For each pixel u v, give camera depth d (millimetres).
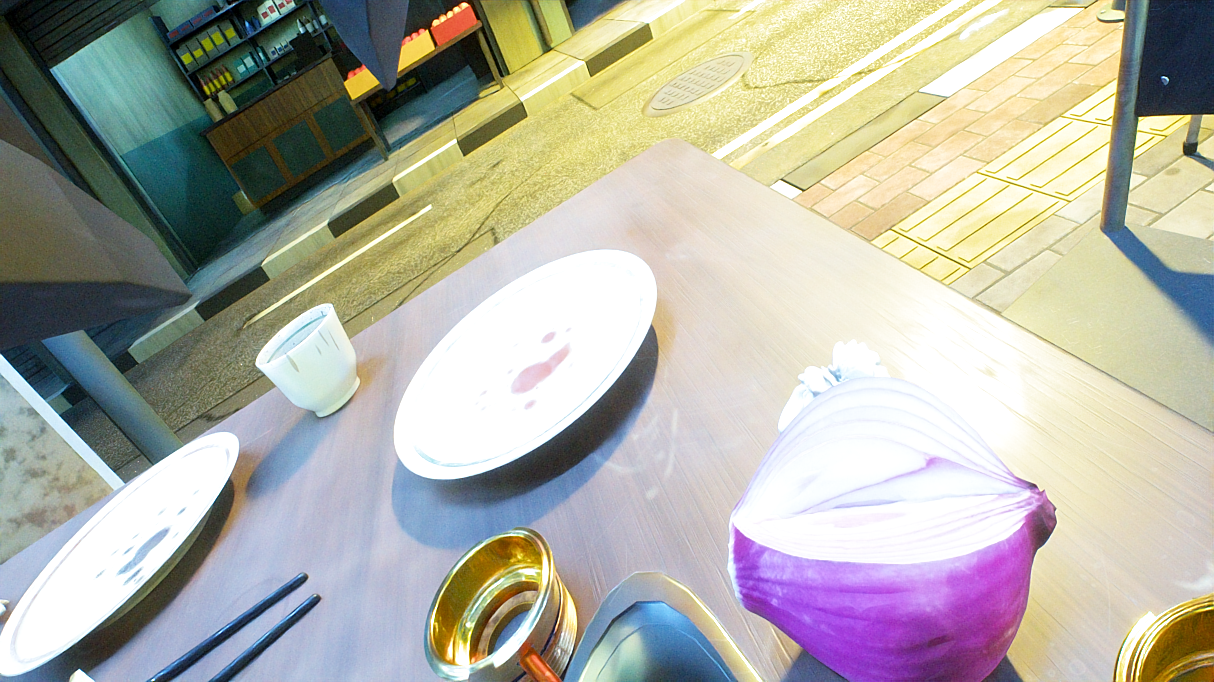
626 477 277
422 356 472
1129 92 587
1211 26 524
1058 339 580
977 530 139
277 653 294
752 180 440
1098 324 572
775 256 355
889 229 1690
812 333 292
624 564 241
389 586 294
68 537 528
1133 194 1368
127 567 423
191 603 361
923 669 133
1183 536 164
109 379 1462
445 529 306
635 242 451
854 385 171
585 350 364
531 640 201
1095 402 203
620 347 326
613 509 266
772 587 154
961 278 1418
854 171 1992
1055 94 1799
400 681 248
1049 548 177
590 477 287
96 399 1462
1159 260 594
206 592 362
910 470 162
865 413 169
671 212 462
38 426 1150
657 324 358
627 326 340
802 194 2035
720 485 249
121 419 1490
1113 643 154
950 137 1891
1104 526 174
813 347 284
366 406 452
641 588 91
